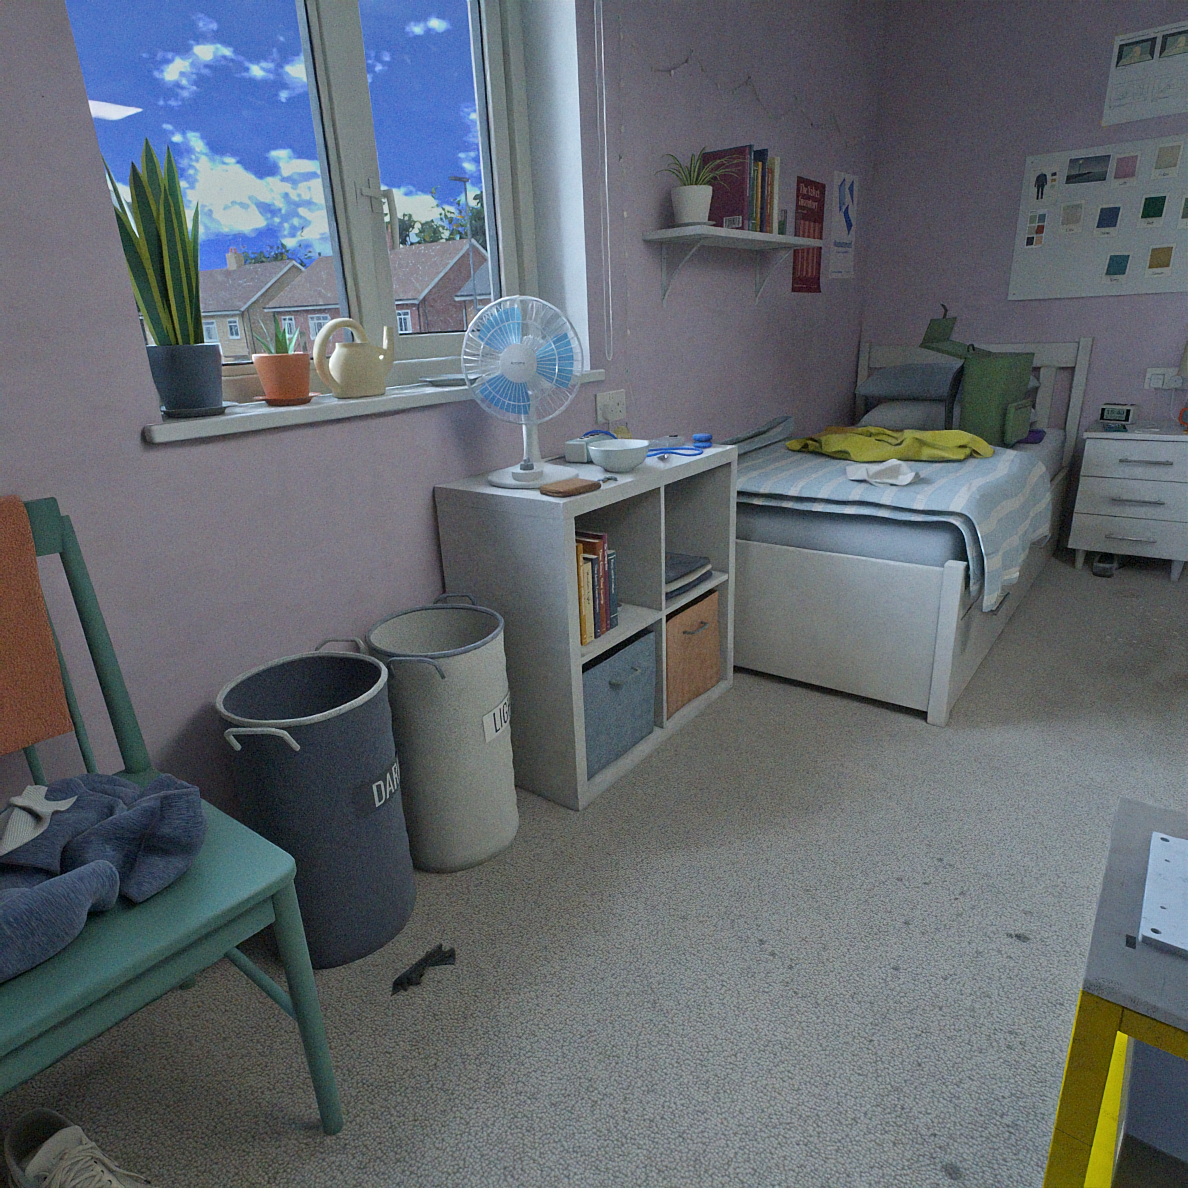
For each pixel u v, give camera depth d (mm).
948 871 1606
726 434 2963
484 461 1958
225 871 989
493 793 1647
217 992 1389
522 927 1503
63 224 1177
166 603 1387
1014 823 1745
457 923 1520
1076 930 1448
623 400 2376
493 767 1629
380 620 1666
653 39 2219
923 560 2095
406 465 1763
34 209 1146
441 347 2033
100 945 880
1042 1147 1085
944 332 3060
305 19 1611
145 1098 1206
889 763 1989
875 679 2232
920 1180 1050
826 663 2308
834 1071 1199
